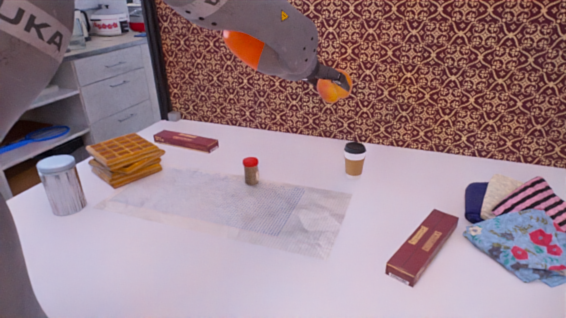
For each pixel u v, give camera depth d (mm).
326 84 947
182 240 891
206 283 765
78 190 997
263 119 1499
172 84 1587
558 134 1147
